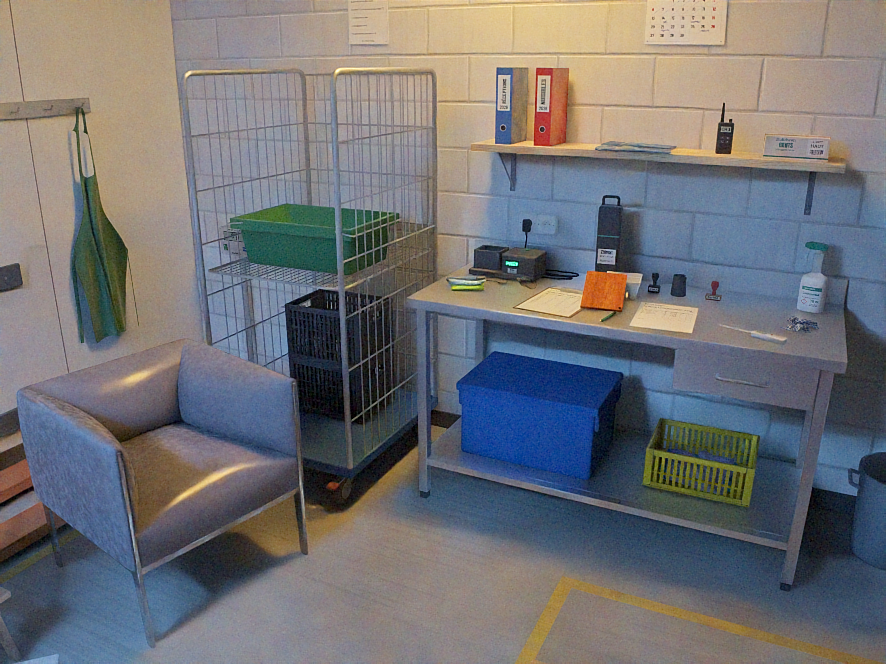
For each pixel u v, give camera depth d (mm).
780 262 2918
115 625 2467
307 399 3547
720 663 2308
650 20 2856
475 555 2849
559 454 2997
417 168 3495
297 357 3491
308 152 3650
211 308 4352
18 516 2920
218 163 4008
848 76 2623
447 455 3178
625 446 3247
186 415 2833
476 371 3214
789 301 2880
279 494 2671
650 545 2901
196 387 2778
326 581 2701
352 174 3660
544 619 2510
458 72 3267
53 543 2722
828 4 2582
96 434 2214
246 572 2746
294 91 3664
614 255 2999
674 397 3278
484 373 3193
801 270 2892
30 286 3362
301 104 3668
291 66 3628
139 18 3673
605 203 3157
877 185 2686
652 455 2871
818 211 2802
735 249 2979
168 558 2362
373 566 2785
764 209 2886
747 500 2762
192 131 4022
